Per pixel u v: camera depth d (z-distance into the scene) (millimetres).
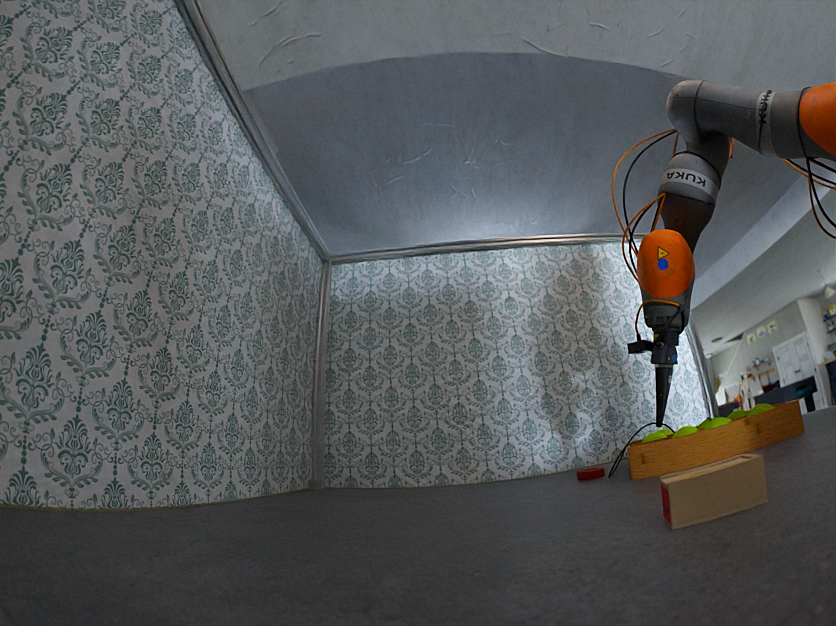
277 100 1245
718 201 1992
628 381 922
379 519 427
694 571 119
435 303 1066
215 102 484
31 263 170
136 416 311
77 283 236
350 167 1709
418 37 865
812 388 2049
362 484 848
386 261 1143
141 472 296
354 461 876
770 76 770
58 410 193
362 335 1034
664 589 113
